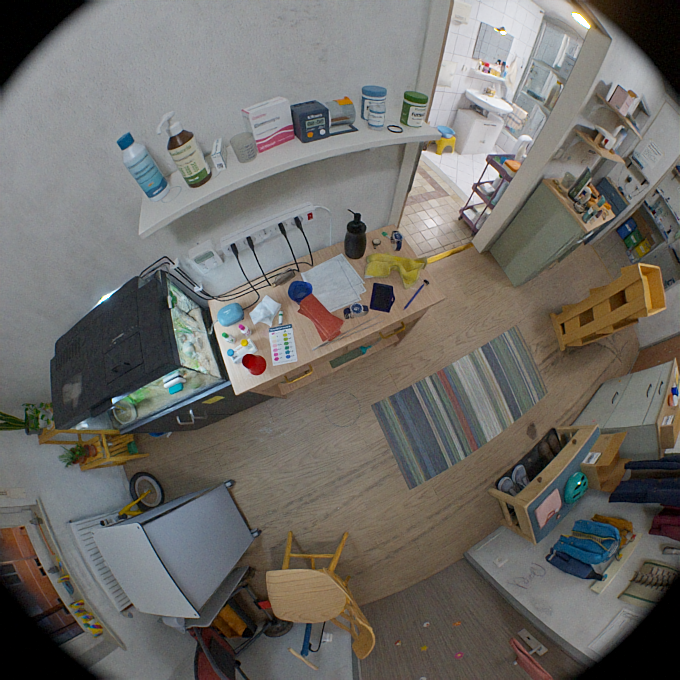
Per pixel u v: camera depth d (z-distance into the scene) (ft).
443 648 1.436
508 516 3.612
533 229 4.271
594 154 2.734
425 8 0.574
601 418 3.446
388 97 1.422
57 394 1.450
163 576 1.482
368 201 2.662
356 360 4.721
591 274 5.946
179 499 3.522
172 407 2.558
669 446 1.215
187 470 4.443
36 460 1.838
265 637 2.556
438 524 4.061
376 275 2.916
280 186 1.974
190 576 1.803
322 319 2.480
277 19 0.587
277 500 4.312
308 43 0.824
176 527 2.260
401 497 4.304
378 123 1.307
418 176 6.959
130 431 2.487
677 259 3.375
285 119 1.169
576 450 3.140
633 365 4.704
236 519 3.714
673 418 1.304
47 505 1.558
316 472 4.504
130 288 1.769
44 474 1.885
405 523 4.114
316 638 2.456
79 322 1.687
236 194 1.828
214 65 0.753
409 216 6.364
